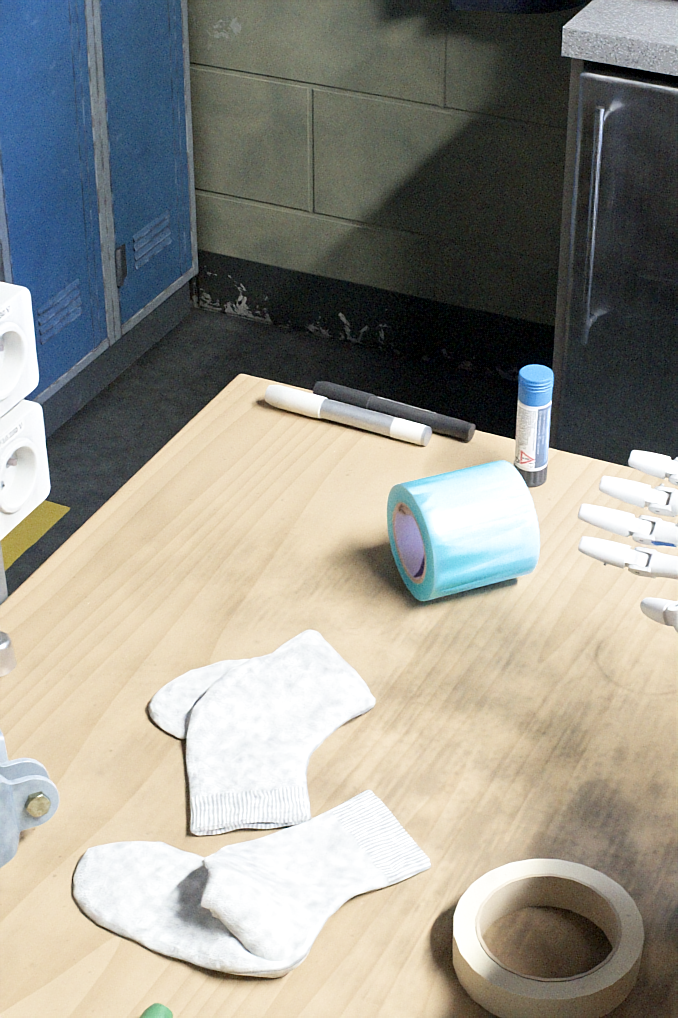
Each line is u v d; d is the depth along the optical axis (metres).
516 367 3.279
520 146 3.060
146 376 3.279
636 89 2.280
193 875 1.020
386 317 3.340
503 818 1.077
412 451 1.422
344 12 3.069
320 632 1.226
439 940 0.992
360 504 1.358
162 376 3.280
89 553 1.296
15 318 1.123
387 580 1.278
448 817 1.077
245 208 3.348
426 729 1.144
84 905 1.000
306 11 3.097
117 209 3.102
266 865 1.022
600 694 1.177
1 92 2.698
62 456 3.046
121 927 0.985
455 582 1.228
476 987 0.948
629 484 1.085
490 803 1.088
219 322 3.458
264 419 1.458
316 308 3.394
